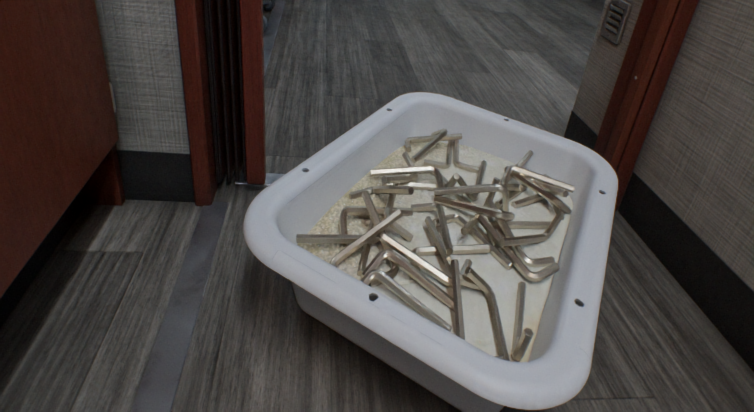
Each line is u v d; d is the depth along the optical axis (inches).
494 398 16.67
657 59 33.31
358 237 24.63
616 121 36.32
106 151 26.92
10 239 18.59
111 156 29.61
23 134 19.19
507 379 16.89
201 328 24.25
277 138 41.54
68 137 22.71
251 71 30.23
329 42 65.74
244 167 33.74
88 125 24.67
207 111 30.37
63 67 22.04
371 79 56.22
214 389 21.62
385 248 24.24
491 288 23.04
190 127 29.66
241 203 33.24
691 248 31.33
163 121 29.76
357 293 19.35
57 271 26.07
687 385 25.33
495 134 36.05
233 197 33.69
